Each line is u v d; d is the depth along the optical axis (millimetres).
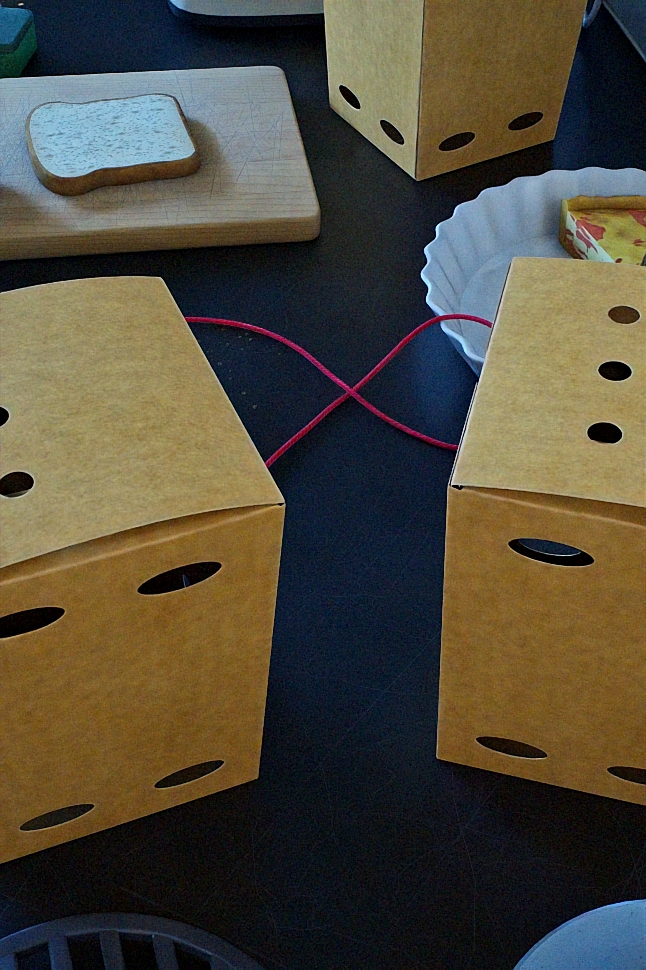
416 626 697
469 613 553
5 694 508
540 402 530
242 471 501
